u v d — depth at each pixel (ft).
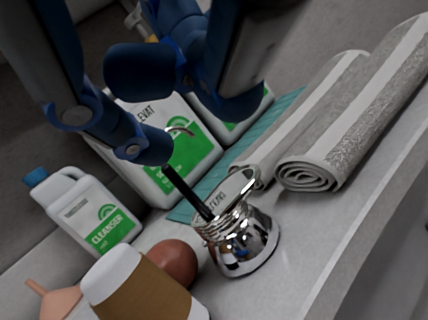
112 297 0.720
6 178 2.002
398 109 1.081
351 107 1.088
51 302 1.770
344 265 0.791
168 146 0.491
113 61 0.335
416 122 1.020
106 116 0.370
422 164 0.966
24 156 2.051
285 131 1.370
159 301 0.753
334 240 0.824
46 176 1.848
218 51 0.244
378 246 0.937
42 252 2.024
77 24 2.264
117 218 1.930
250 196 1.359
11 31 0.252
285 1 0.179
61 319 1.712
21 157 2.043
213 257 0.985
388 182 0.894
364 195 0.890
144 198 2.173
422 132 0.978
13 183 2.015
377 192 0.877
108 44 2.350
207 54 0.267
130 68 0.336
